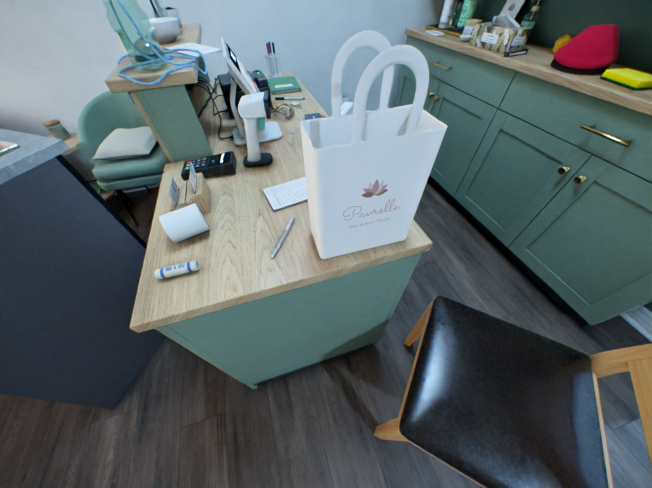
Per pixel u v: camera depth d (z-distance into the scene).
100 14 1.273
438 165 1.736
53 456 0.906
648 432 0.477
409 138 0.343
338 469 0.859
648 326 1.111
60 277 0.728
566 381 0.599
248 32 1.500
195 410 0.988
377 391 1.011
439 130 0.346
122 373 1.006
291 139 0.871
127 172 1.378
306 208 0.623
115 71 0.643
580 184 0.975
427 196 1.826
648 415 0.489
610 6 0.985
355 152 0.337
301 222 0.590
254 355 0.724
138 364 1.072
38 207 0.645
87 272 0.793
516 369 0.614
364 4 1.566
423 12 1.694
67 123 1.563
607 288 0.982
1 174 0.571
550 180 1.074
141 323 0.434
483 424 0.547
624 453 0.861
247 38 1.519
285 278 0.486
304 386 1.032
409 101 1.860
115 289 0.895
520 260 1.370
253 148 0.730
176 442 0.923
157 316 0.442
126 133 1.425
